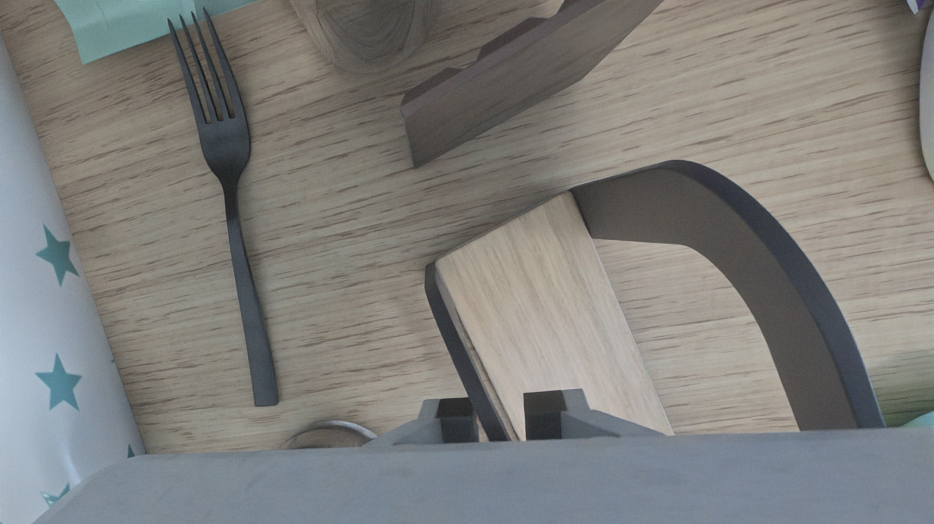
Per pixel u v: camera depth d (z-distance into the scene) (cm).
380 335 26.1
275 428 29.5
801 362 11.0
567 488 8.2
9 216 24.1
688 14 19.2
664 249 21.8
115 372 30.4
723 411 23.4
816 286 9.8
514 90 15.7
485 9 20.6
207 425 30.5
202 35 21.7
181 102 24.7
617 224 17.5
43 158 27.1
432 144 18.4
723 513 6.9
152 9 21.7
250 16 22.7
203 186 25.8
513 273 22.1
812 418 11.6
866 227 20.0
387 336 26.1
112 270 28.6
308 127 23.7
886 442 7.5
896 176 19.3
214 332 28.4
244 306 26.6
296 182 24.6
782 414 22.9
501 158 22.2
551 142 21.5
